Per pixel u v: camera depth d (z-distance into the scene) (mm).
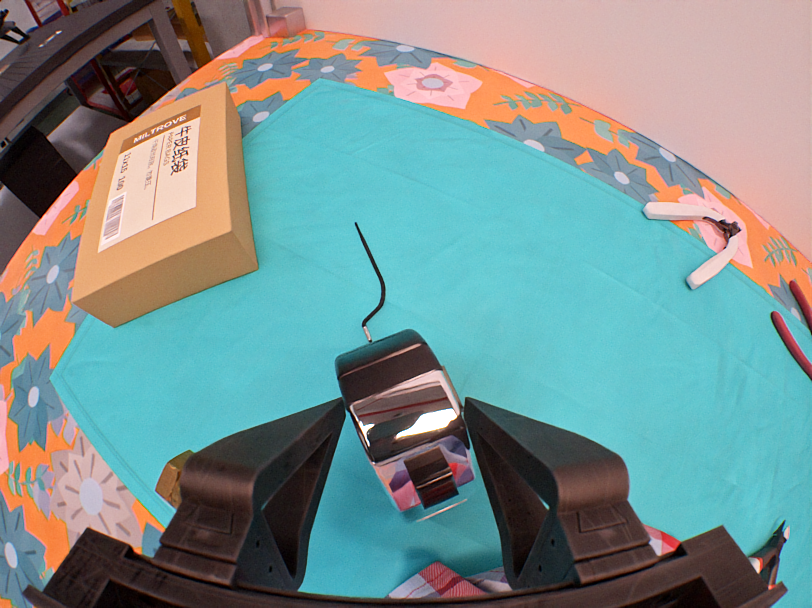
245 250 192
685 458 167
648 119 273
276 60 335
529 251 223
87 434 163
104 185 192
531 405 183
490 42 298
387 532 155
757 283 223
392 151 260
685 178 270
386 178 247
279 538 86
